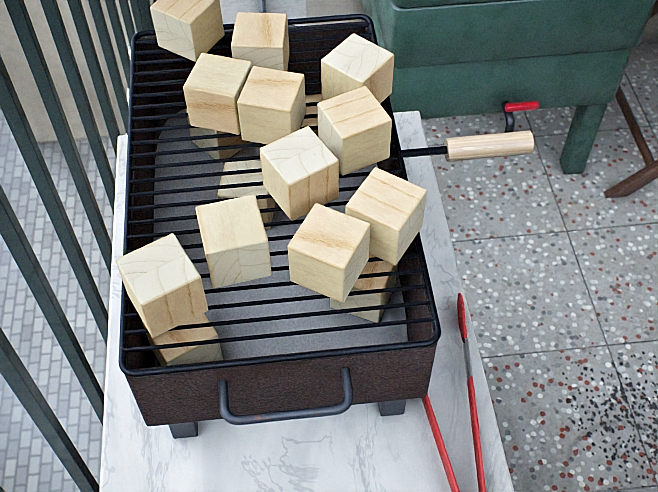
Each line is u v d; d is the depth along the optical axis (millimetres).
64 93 10665
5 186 10851
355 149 741
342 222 669
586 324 1477
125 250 715
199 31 834
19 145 778
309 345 774
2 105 737
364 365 685
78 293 9867
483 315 1488
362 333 782
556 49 1389
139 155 780
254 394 704
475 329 1471
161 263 645
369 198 682
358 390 720
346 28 903
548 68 1428
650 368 1425
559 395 1396
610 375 1416
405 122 1048
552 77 1446
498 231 1599
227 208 677
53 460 8653
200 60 782
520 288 1522
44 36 9932
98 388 954
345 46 792
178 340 721
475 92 1454
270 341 777
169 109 959
